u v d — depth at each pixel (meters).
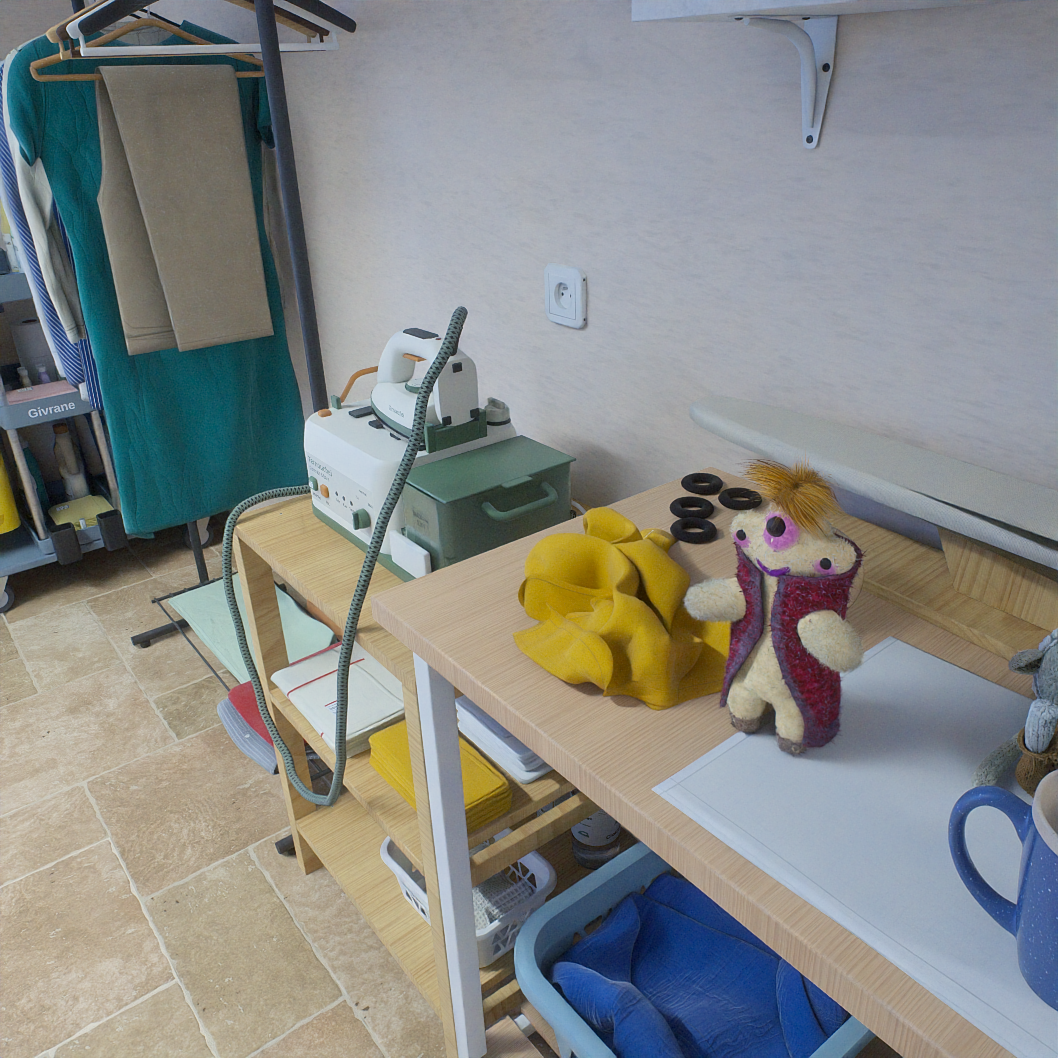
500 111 1.319
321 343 2.055
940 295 0.880
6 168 1.753
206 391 1.965
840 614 0.623
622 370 1.278
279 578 2.764
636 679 0.735
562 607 0.837
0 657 2.431
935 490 0.813
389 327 1.779
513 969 1.384
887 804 0.628
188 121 1.667
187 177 1.698
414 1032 1.433
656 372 1.225
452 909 1.082
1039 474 0.855
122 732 2.129
